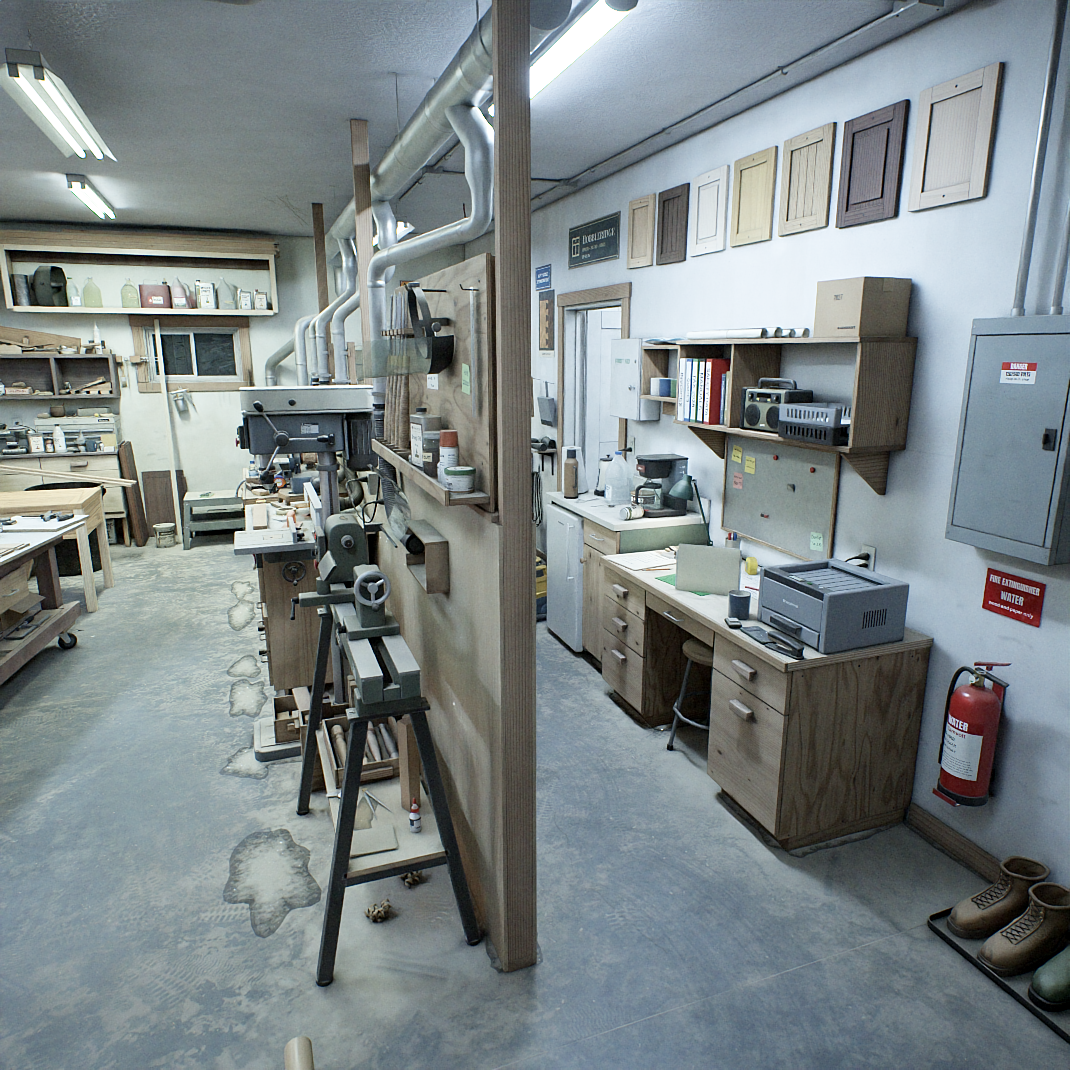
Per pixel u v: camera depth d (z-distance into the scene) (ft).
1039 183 7.247
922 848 9.113
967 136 8.050
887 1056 6.431
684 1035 6.628
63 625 14.782
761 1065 6.351
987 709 7.967
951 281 8.410
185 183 16.549
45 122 10.147
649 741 11.604
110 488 22.317
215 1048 6.506
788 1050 6.486
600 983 7.173
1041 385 7.147
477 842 7.864
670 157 13.521
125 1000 6.986
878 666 8.836
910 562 9.269
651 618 11.501
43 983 7.174
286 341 24.770
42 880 8.567
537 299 20.121
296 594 12.537
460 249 26.051
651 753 11.259
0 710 12.606
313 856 8.971
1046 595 7.690
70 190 17.273
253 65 9.683
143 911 8.094
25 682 13.667
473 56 6.989
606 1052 6.468
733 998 7.006
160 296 22.501
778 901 8.238
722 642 9.538
